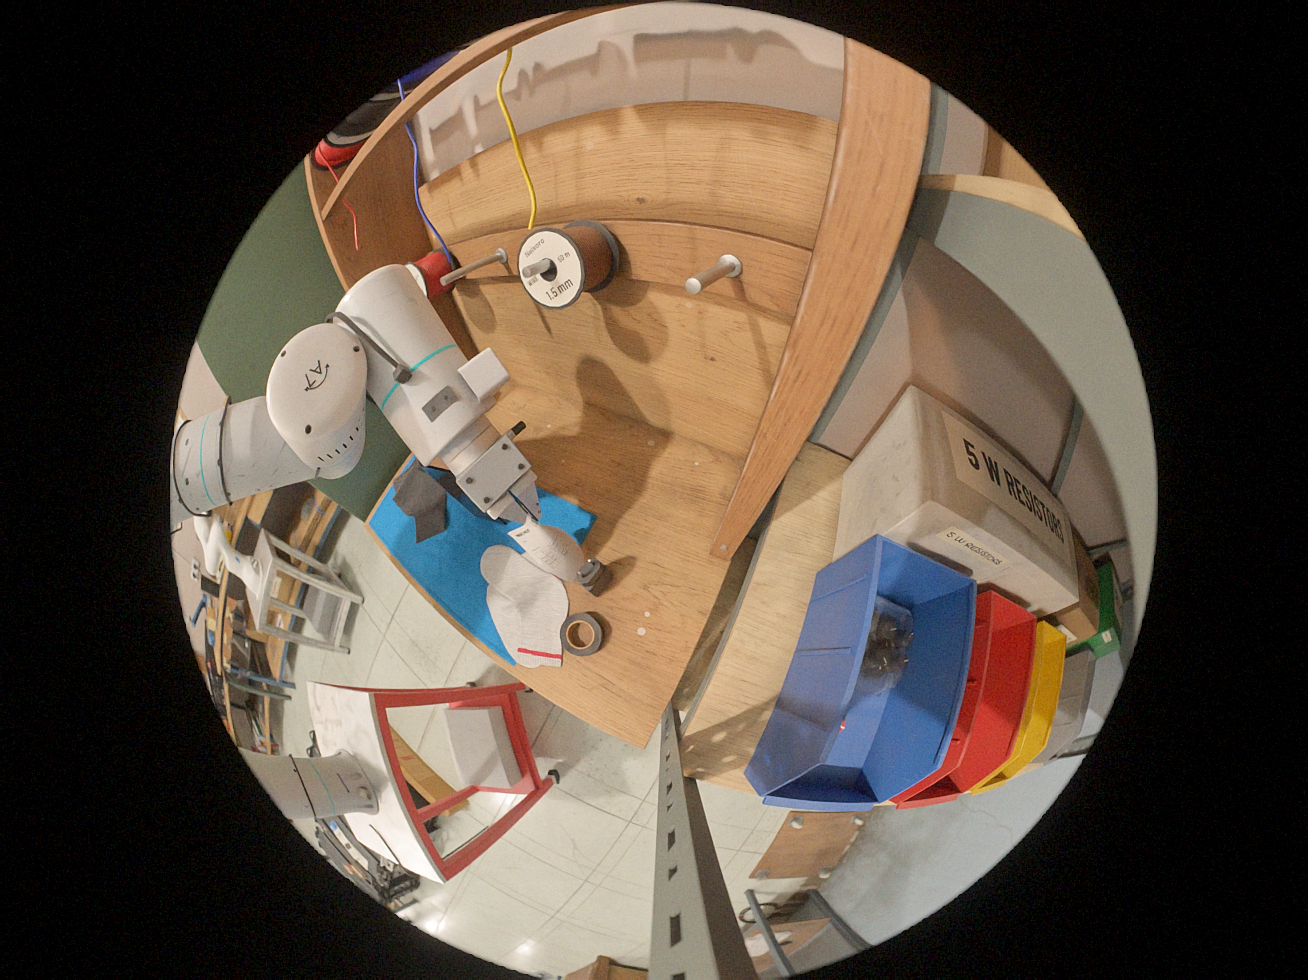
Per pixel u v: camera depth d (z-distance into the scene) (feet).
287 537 3.115
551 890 1.459
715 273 0.633
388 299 0.466
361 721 0.809
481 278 1.198
